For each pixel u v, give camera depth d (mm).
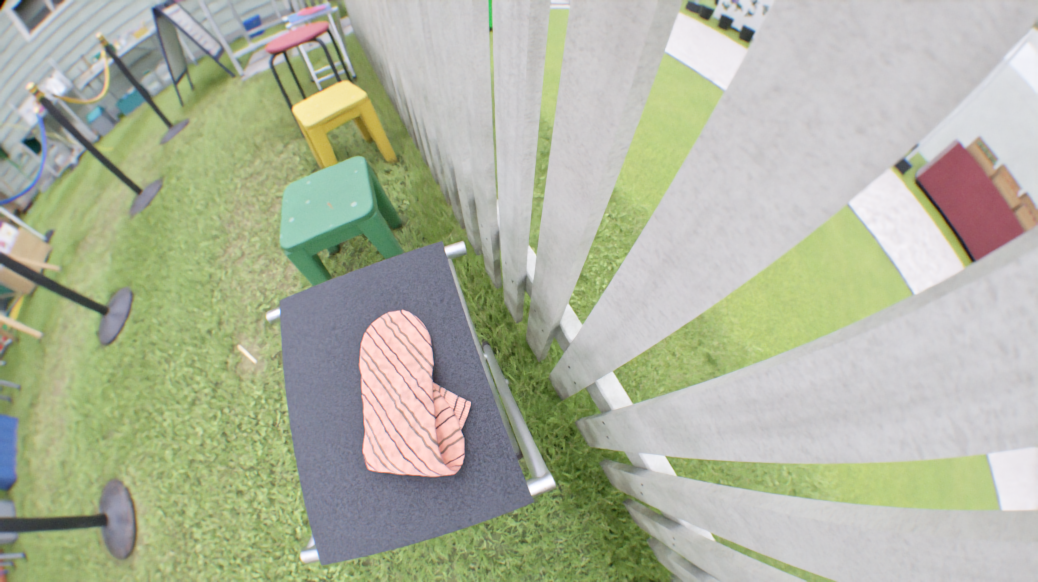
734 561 244
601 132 170
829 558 117
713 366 771
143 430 535
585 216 239
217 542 468
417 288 331
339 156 1025
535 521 607
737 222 119
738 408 168
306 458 248
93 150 540
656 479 362
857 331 86
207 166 1000
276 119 1154
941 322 51
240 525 509
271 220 895
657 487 362
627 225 960
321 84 1304
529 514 595
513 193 358
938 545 52
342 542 218
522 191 336
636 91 135
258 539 503
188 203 903
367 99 774
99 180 1017
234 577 449
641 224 957
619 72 130
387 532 229
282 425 624
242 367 681
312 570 500
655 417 286
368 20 755
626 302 245
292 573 474
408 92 684
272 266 819
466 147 486
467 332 316
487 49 254
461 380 296
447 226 877
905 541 68
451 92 376
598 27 122
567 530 603
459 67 305
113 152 1176
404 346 298
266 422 633
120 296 681
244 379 656
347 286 324
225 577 440
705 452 224
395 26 473
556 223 293
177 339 681
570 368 490
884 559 79
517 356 725
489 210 503
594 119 169
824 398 106
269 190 941
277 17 2139
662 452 304
